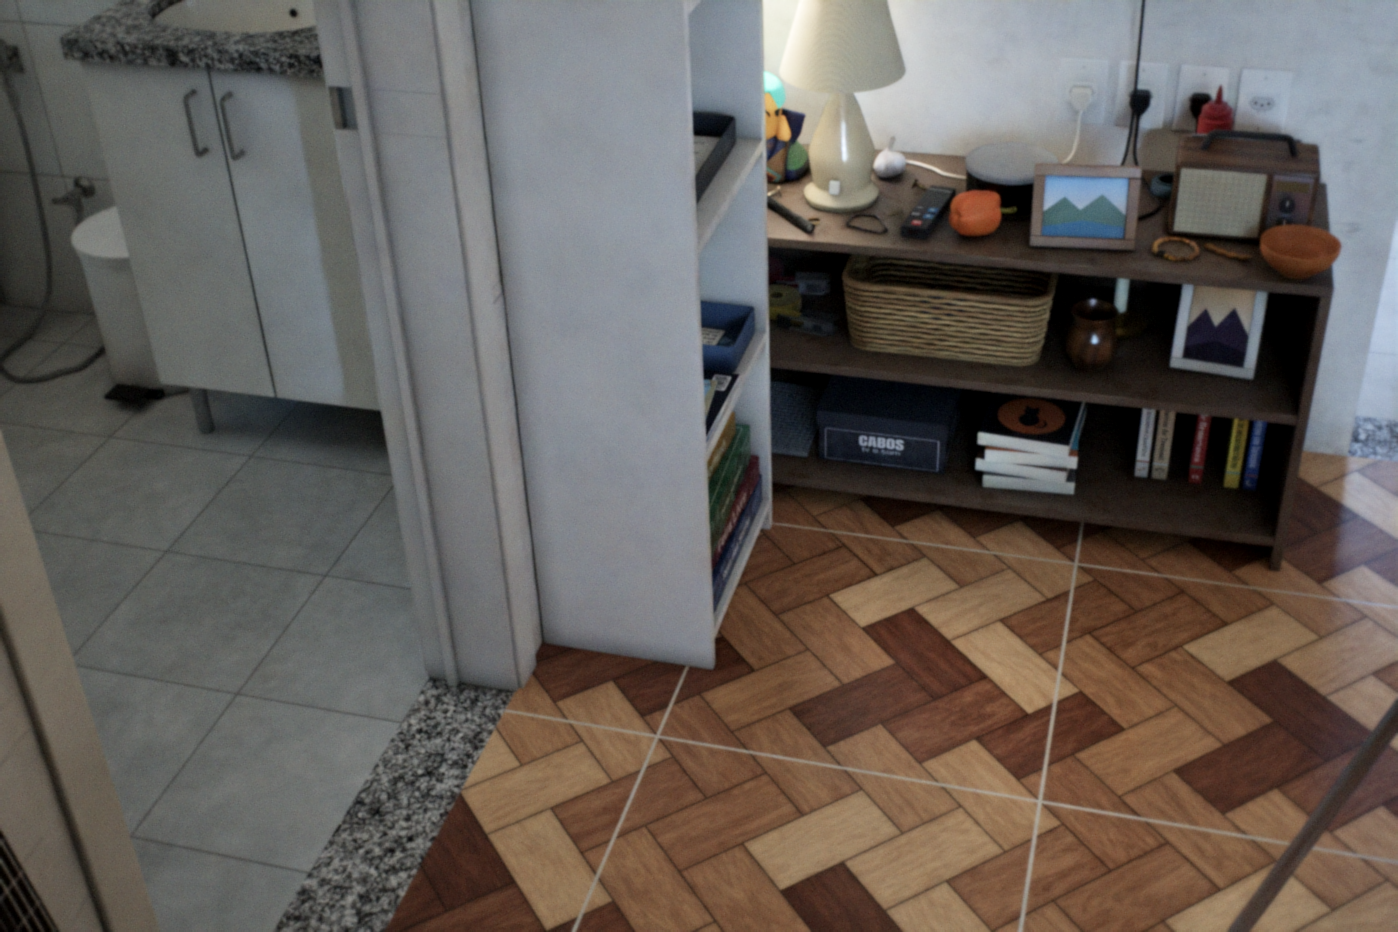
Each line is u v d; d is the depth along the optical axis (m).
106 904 1.607
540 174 2.309
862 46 2.687
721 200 2.443
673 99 2.192
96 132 3.557
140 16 2.969
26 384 3.588
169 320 3.197
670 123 2.212
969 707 2.628
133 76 2.914
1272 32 2.784
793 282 3.113
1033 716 2.606
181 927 2.320
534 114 2.261
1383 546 2.930
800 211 2.879
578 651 2.779
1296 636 2.739
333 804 2.506
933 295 2.834
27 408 3.505
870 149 2.842
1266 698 2.619
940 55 2.963
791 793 2.488
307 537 3.080
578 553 2.669
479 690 2.708
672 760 2.556
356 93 2.160
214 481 3.247
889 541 2.999
